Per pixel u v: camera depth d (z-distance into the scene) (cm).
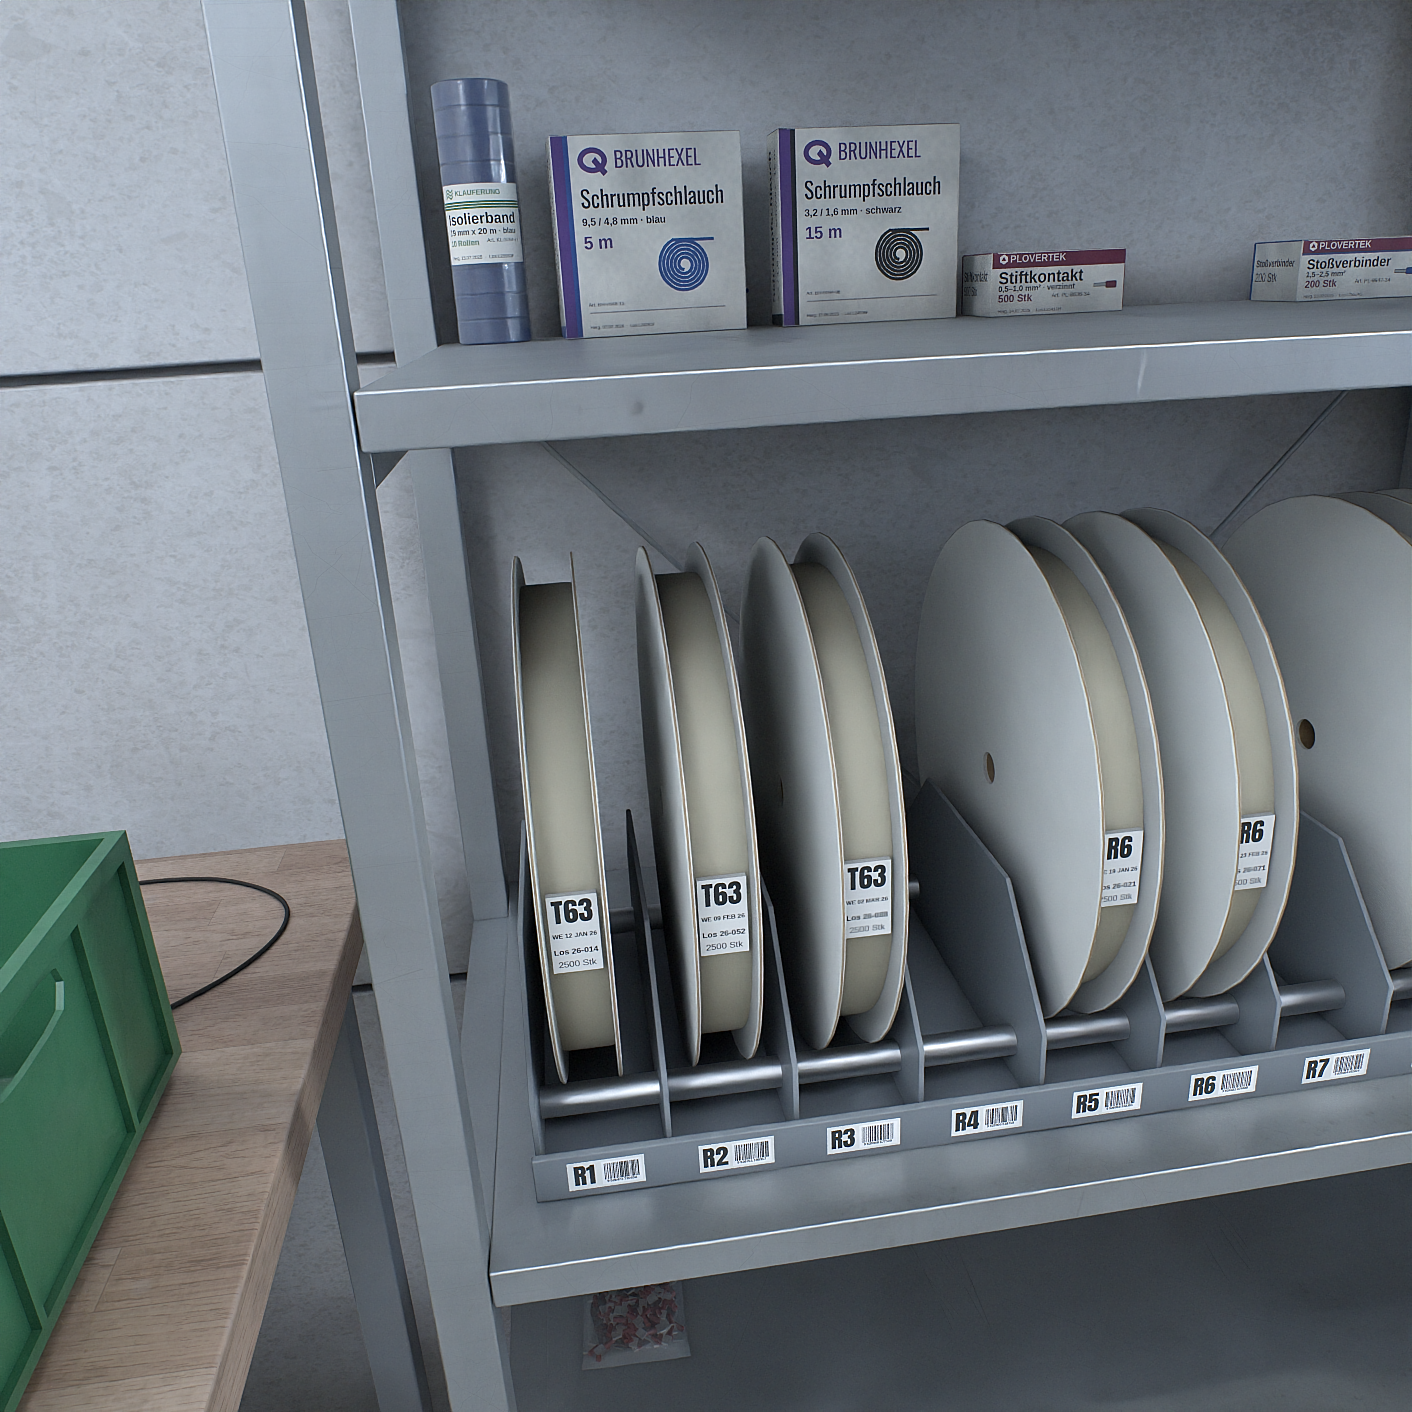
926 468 109.3
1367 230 107.6
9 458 97.5
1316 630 88.7
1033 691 78.0
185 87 90.2
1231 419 112.1
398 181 89.7
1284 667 93.2
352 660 55.1
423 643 108.1
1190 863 76.9
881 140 90.6
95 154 90.8
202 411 98.4
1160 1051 78.9
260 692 107.4
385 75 87.1
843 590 76.8
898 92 97.8
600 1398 100.1
